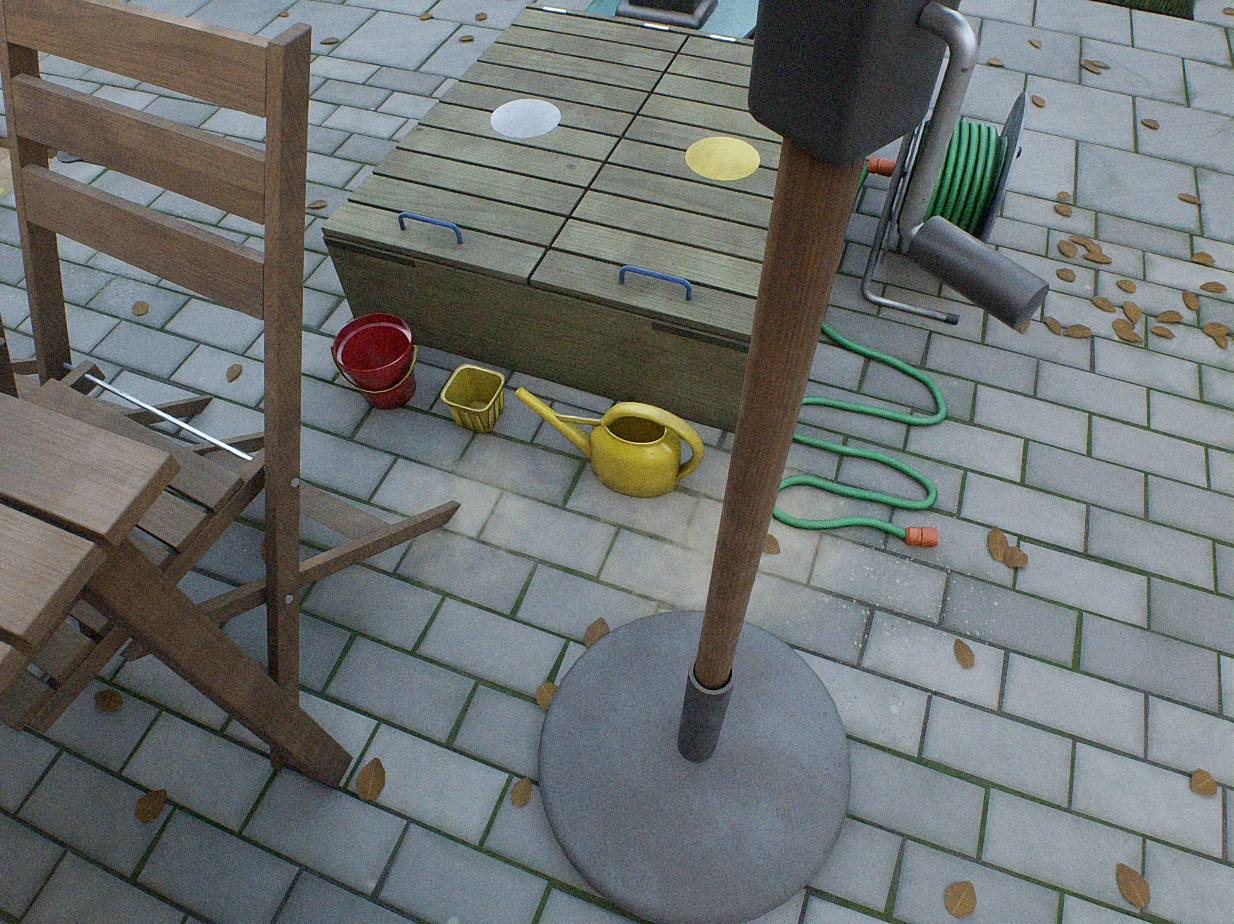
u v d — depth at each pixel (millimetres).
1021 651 1266
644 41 1868
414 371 1622
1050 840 1099
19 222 952
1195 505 1416
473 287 1458
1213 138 2088
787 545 1380
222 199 795
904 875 1078
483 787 1154
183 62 752
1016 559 1353
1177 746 1169
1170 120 2136
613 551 1377
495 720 1211
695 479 1461
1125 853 1085
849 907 1061
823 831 1066
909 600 1318
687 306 1349
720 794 1070
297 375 885
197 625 759
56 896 1066
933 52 304
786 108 322
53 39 815
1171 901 1048
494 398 1458
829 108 305
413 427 1537
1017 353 1640
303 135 760
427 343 1649
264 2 2588
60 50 816
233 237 1877
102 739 1195
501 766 1174
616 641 1228
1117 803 1126
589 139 1635
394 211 1516
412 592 1339
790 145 348
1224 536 1377
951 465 1478
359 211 1509
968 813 1125
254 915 1057
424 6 2539
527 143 1630
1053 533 1387
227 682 829
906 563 1357
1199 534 1385
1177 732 1181
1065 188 1953
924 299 1727
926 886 1069
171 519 897
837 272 1784
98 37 787
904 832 1114
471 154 1610
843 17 277
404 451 1505
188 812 1138
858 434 1517
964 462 1476
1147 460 1476
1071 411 1545
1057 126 2117
